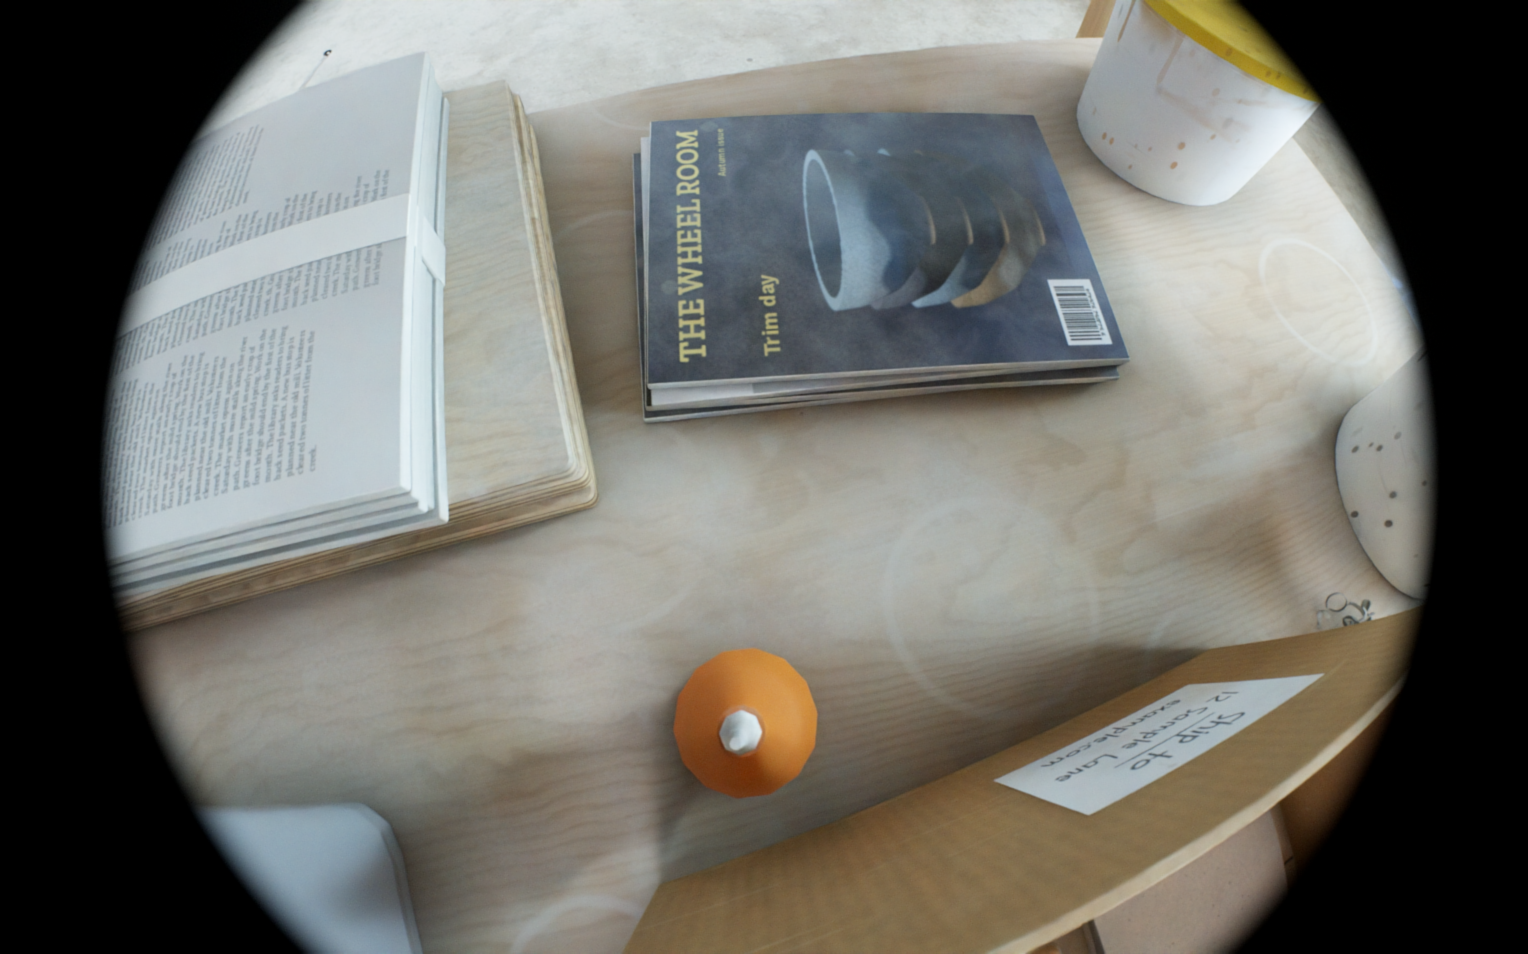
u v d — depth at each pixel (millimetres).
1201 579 294
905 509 306
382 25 858
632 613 286
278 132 291
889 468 314
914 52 443
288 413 226
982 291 333
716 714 194
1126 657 280
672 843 250
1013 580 294
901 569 295
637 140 401
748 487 310
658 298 328
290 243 258
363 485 215
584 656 278
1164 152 359
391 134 286
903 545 300
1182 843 114
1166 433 324
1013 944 106
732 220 349
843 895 165
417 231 272
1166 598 291
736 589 291
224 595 272
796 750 204
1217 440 323
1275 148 335
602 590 290
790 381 316
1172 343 347
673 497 307
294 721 262
